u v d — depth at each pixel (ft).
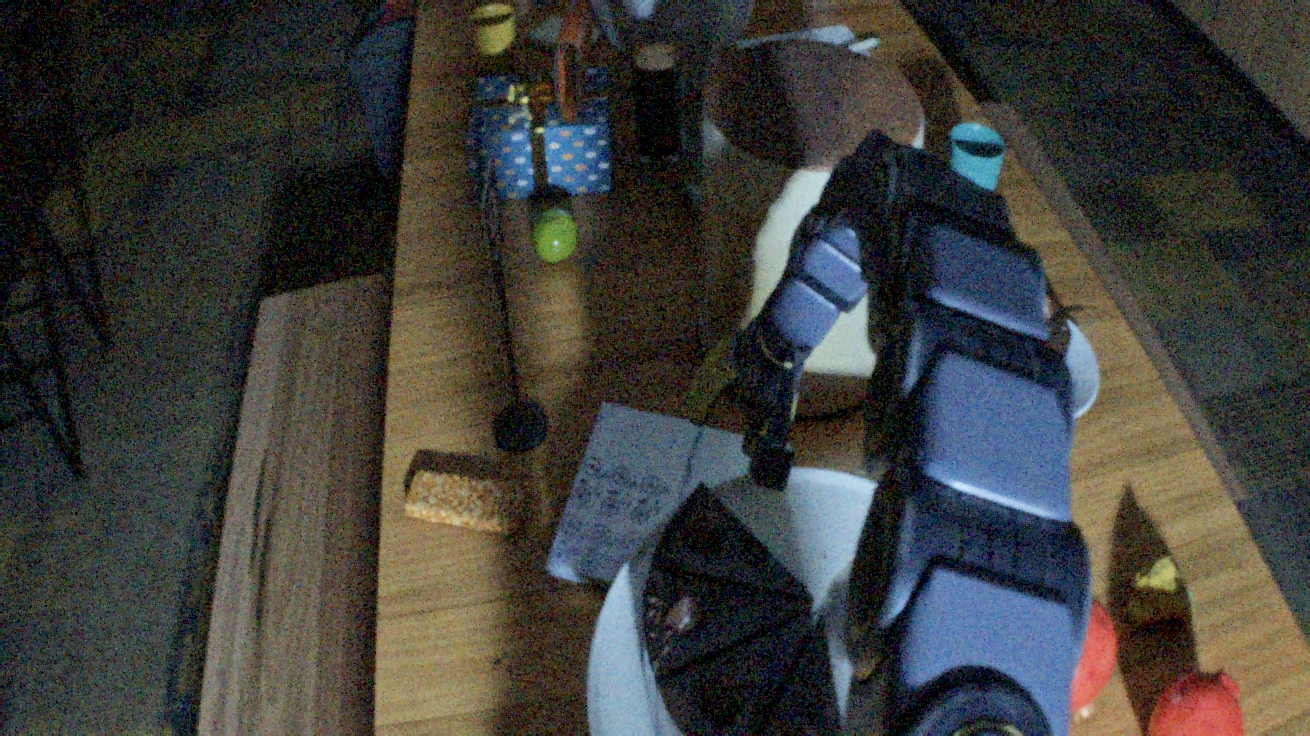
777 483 1.955
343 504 4.233
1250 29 8.932
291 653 3.729
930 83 4.477
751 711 1.754
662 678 1.834
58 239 8.739
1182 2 10.161
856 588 0.847
